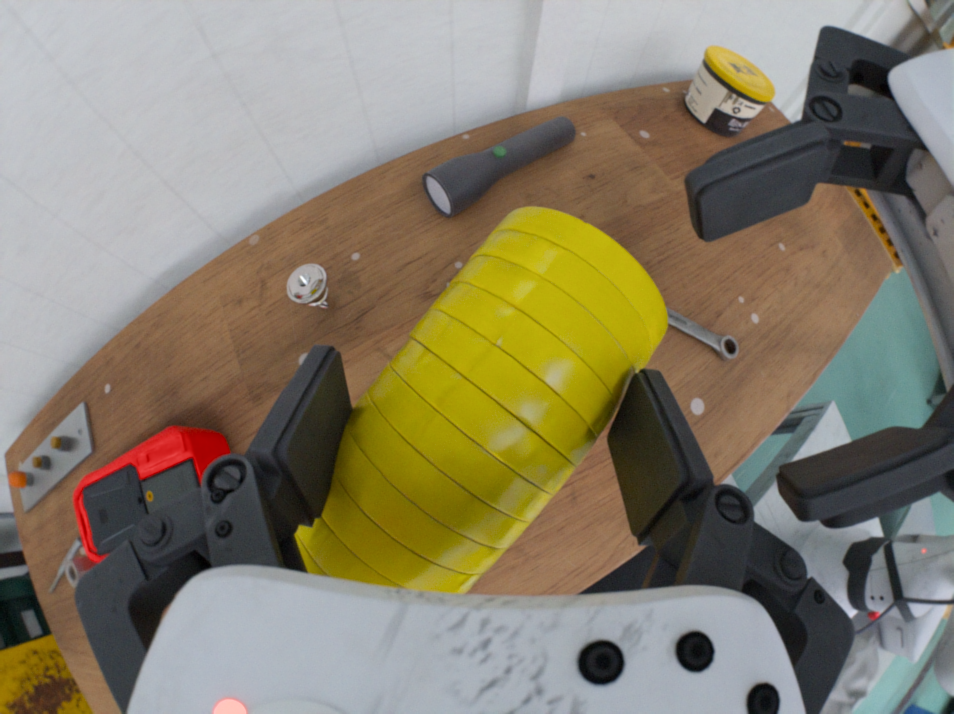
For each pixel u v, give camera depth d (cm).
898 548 24.4
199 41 14.5
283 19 16.9
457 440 8.6
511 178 31.4
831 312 29.5
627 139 33.5
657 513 7.4
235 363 26.6
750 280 29.8
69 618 18.3
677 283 29.3
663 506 7.2
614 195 31.3
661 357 27.5
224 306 27.8
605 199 31.2
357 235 29.5
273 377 26.4
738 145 6.7
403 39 23.8
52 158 12.6
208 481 5.8
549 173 31.7
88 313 26.2
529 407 8.7
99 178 17.3
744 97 27.9
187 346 26.8
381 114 30.8
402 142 35.8
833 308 29.6
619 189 31.6
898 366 114.1
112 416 24.8
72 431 23.5
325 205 30.3
